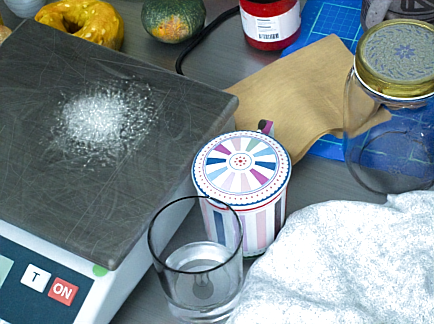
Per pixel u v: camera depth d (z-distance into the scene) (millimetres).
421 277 948
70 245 916
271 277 952
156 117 1001
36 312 928
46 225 929
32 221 933
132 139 986
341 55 1141
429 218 983
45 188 956
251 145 955
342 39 1173
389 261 977
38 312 927
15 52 1075
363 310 930
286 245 961
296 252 959
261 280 942
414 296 940
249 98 1113
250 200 921
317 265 952
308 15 1203
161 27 1164
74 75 1047
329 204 989
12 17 1246
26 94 1035
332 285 941
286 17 1138
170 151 973
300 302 910
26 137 998
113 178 957
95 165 969
